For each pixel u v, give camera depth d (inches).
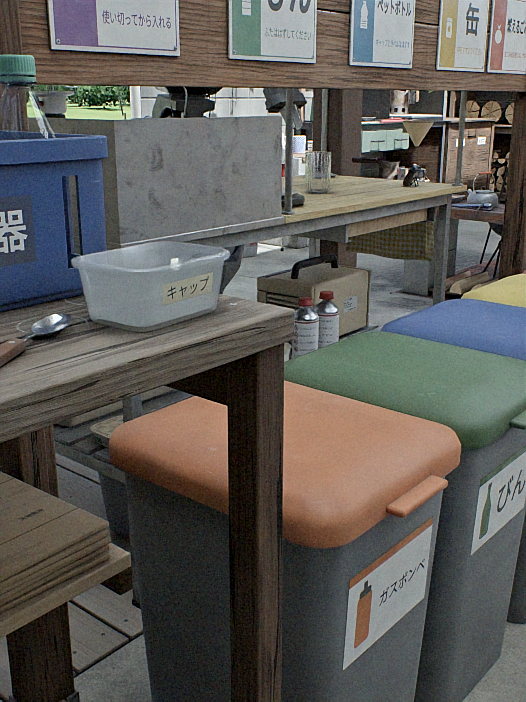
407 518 40.89
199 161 57.56
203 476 38.63
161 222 55.91
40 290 29.54
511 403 47.63
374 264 196.92
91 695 55.16
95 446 64.88
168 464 40.07
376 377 50.13
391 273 186.96
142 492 42.80
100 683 56.29
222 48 51.06
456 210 154.33
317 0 57.24
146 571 44.57
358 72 62.66
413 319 63.27
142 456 41.21
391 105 264.08
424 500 38.28
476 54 76.09
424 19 68.41
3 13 38.12
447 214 89.95
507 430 47.36
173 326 27.14
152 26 46.21
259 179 62.89
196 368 25.94
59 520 36.29
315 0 56.77
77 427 68.58
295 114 82.52
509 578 56.17
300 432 41.80
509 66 81.85
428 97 263.55
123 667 57.87
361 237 101.21
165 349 24.76
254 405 29.48
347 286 92.35
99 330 26.65
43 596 33.38
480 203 154.39
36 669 45.18
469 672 54.25
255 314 28.65
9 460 41.80
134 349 24.66
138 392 24.19
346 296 92.60
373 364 52.43
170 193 56.03
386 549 39.85
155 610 45.04
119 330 26.66
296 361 53.55
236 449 30.63
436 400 46.63
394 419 43.59
